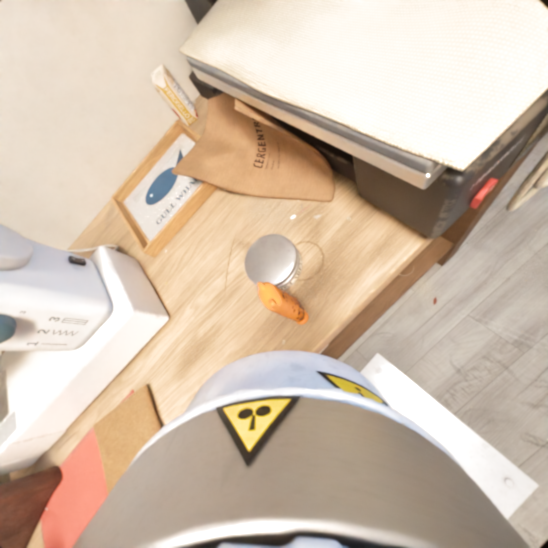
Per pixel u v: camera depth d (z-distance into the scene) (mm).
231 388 71
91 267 402
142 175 591
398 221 321
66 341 345
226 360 364
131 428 371
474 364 857
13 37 409
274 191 413
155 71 511
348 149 218
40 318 300
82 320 339
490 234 951
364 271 320
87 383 399
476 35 165
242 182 434
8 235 295
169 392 388
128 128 575
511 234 925
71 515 393
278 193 409
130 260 480
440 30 180
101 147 567
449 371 878
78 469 415
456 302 930
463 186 191
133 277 437
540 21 151
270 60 259
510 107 149
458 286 942
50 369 392
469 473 778
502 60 156
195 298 423
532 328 826
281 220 398
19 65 431
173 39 527
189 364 388
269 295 250
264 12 291
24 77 442
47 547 393
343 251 340
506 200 964
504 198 968
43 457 459
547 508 703
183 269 456
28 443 407
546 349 799
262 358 86
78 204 611
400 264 306
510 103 149
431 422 847
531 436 758
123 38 484
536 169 230
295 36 254
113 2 450
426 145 163
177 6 501
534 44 151
